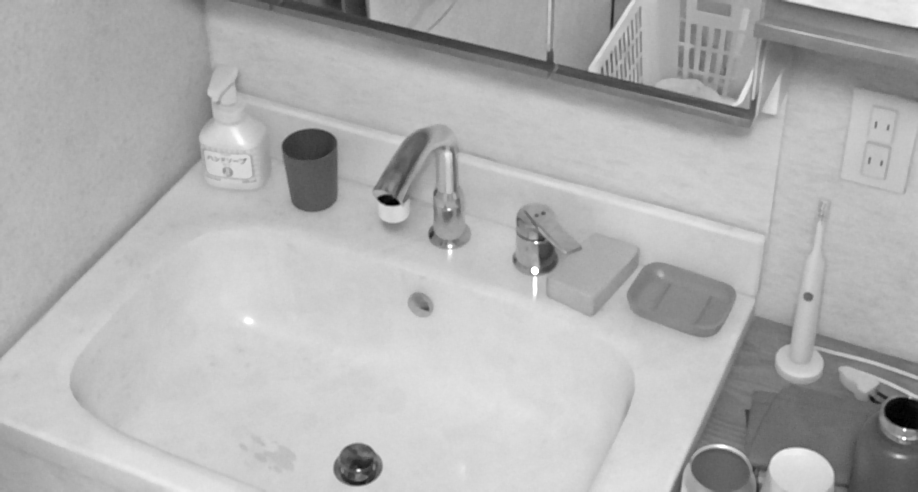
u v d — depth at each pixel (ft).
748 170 5.414
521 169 5.863
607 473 4.955
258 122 6.202
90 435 5.146
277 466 5.672
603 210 5.735
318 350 6.133
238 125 6.116
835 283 5.534
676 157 5.529
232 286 6.176
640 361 5.377
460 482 5.586
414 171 5.333
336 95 6.145
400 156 5.340
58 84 5.455
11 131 5.271
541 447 5.692
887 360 5.536
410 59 5.856
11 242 5.423
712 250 5.600
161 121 6.152
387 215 5.326
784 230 5.507
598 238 5.780
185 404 5.903
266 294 6.187
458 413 5.852
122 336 5.716
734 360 5.495
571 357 5.626
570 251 5.445
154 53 5.985
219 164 6.174
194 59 6.272
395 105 6.026
